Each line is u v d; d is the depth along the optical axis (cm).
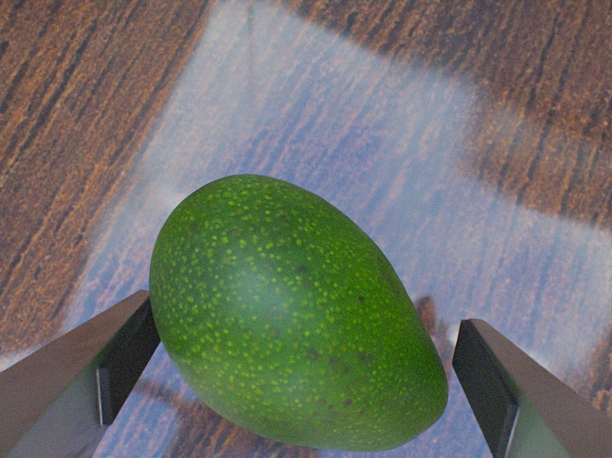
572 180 14.3
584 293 14.2
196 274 9.0
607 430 7.7
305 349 8.7
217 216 9.3
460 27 14.7
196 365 9.2
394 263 14.5
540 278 14.3
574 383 14.1
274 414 9.3
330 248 9.4
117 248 15.0
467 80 14.6
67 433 7.9
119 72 15.2
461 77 14.6
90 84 15.3
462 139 14.6
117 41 15.3
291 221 9.4
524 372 9.3
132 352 10.1
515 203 14.4
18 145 15.3
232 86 15.0
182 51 15.2
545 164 14.4
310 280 8.9
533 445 8.1
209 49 15.1
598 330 14.1
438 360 11.5
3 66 15.5
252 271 8.8
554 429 7.7
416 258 14.5
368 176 14.7
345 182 14.7
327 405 9.2
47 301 15.0
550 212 14.3
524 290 14.3
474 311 14.3
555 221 14.3
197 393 9.9
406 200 14.6
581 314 14.1
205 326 8.9
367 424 10.0
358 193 14.7
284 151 14.8
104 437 14.8
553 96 14.5
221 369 9.0
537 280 14.3
